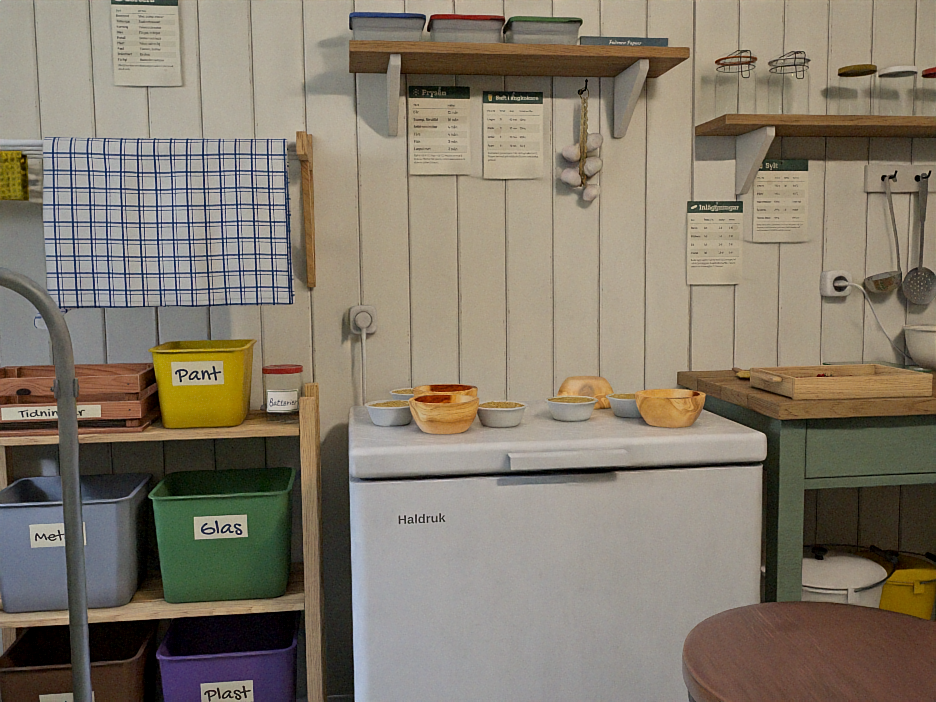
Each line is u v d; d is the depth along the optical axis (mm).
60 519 1850
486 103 2159
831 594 1934
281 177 1830
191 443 2146
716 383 2051
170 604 1909
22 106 2028
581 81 2193
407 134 2152
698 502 1701
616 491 1677
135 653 2120
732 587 1726
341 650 2241
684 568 1710
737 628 1284
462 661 1667
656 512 1692
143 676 1980
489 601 1663
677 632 1720
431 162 2152
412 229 2171
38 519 1844
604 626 1698
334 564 2219
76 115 2045
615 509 1680
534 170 2187
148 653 2026
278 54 2092
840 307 2337
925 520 2427
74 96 2040
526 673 1686
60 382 1588
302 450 1877
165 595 1913
